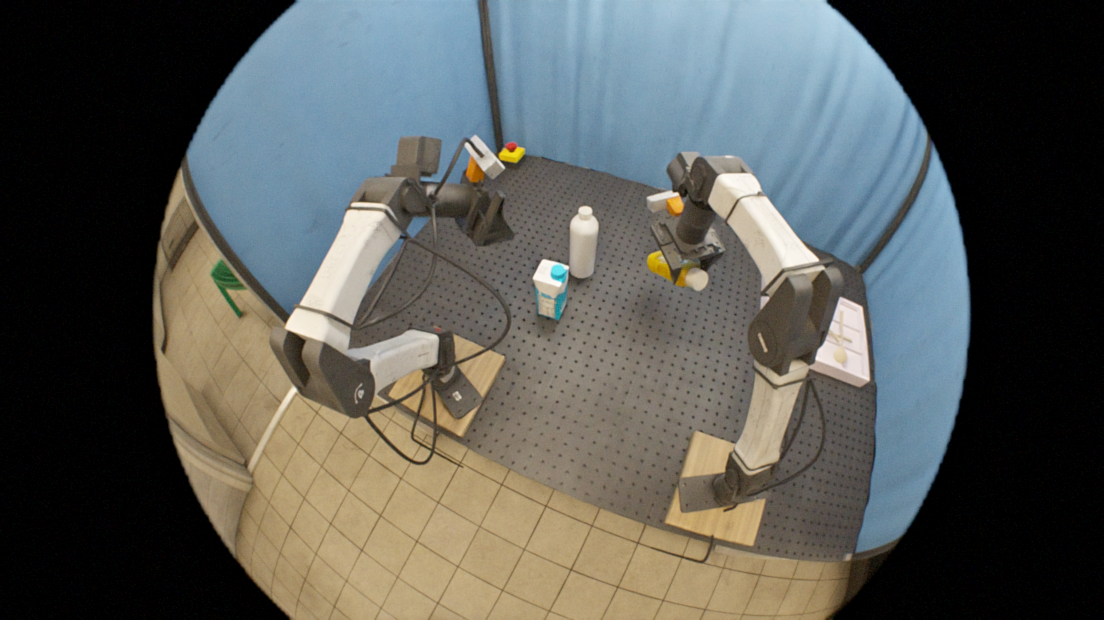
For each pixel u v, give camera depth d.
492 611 1.010
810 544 0.489
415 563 1.104
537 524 1.227
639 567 1.117
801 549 0.487
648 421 0.669
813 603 0.860
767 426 0.405
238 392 1.463
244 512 1.063
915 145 0.470
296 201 0.555
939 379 0.394
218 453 1.023
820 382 0.699
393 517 1.208
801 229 0.940
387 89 0.643
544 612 1.016
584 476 0.611
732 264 0.904
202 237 2.370
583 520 1.236
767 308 0.353
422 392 0.669
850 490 0.539
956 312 0.357
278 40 0.297
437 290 0.852
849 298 0.843
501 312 0.815
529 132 1.113
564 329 0.790
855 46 0.390
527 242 0.942
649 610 1.006
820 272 0.323
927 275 0.524
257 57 0.275
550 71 0.897
